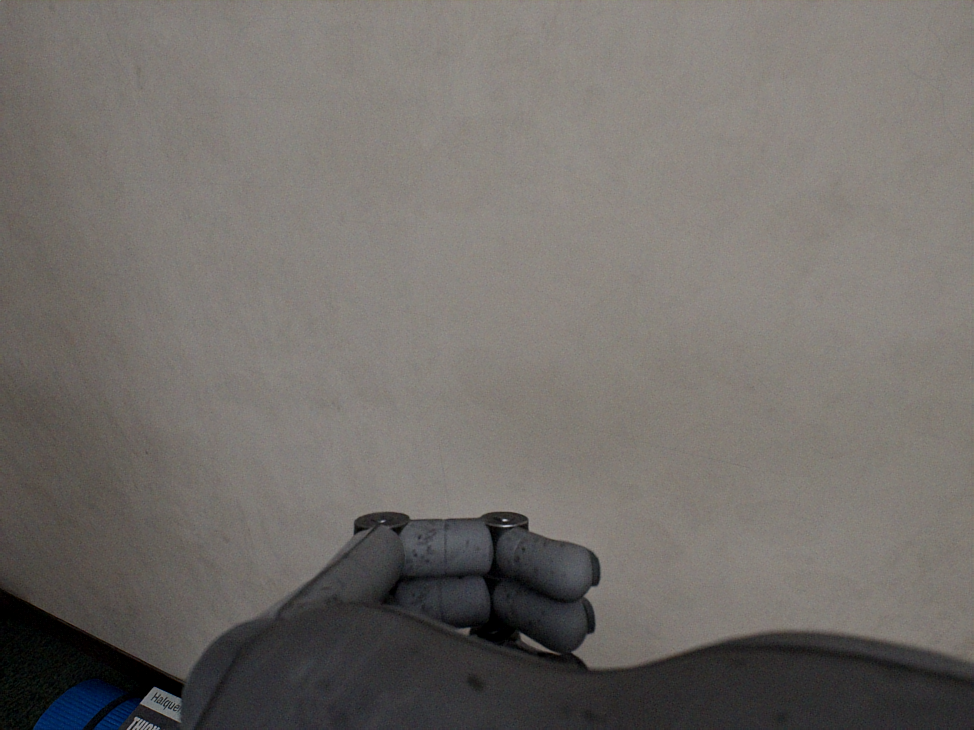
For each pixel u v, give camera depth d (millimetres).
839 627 336
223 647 59
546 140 251
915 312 230
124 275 427
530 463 364
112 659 1104
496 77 245
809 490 294
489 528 116
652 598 388
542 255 281
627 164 243
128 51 314
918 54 188
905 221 214
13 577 1085
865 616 324
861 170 211
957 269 216
